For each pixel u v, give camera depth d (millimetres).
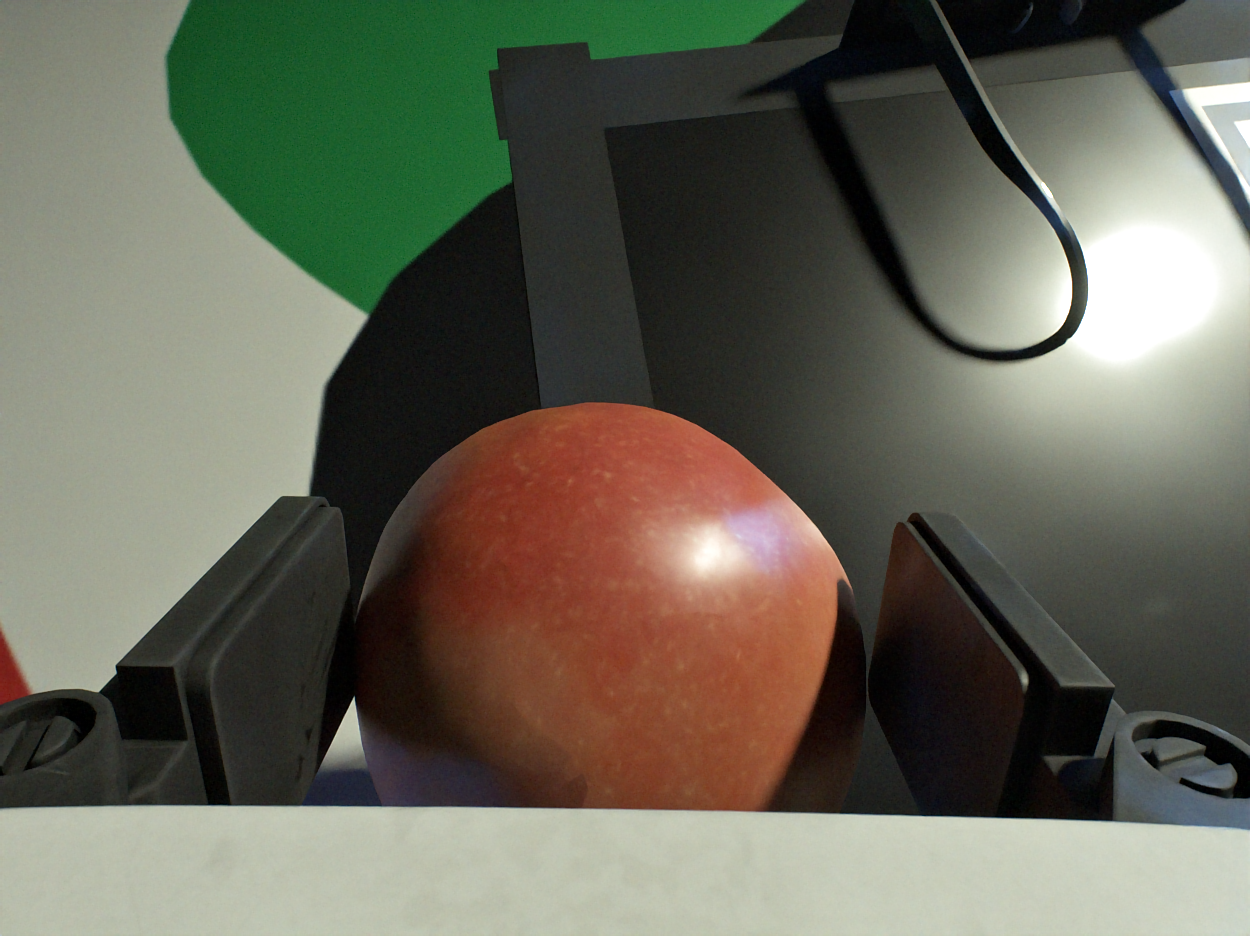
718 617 93
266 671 84
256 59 277
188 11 284
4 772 62
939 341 243
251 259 245
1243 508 225
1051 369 241
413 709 93
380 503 216
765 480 114
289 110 268
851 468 225
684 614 92
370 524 213
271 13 285
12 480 214
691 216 258
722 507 102
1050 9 294
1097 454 230
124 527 210
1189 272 257
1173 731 72
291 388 228
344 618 109
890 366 239
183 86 271
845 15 297
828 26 294
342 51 280
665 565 94
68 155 257
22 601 202
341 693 108
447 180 259
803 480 223
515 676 89
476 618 92
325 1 289
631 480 100
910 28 288
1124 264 257
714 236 255
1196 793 63
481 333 238
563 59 282
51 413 222
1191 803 62
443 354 234
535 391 231
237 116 266
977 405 235
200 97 269
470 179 260
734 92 279
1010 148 230
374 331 237
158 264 243
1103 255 258
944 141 275
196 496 215
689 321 242
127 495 214
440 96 273
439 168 261
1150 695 204
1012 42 294
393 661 96
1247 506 226
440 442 224
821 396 234
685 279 248
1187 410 237
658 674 89
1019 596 86
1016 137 277
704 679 91
